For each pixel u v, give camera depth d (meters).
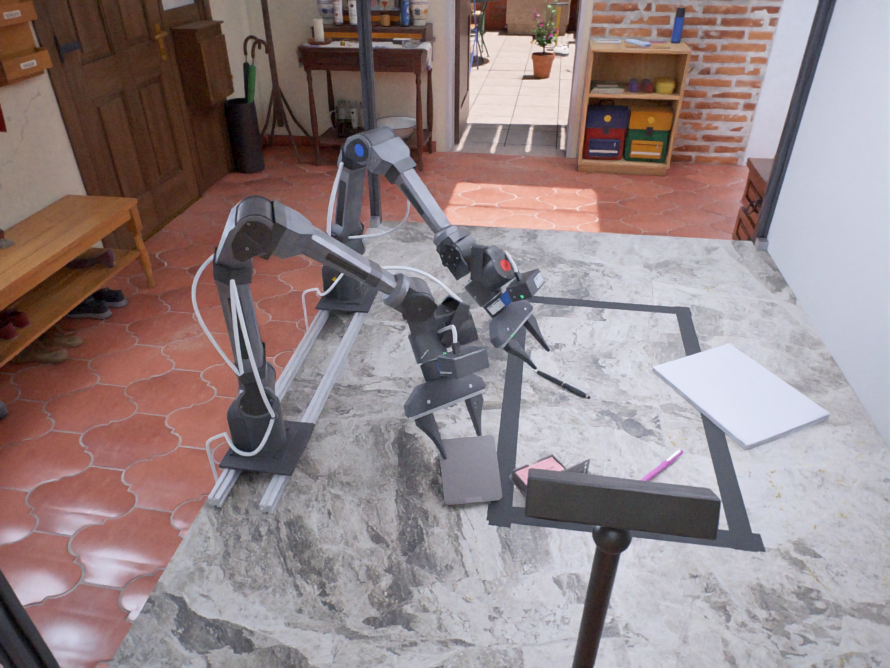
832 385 1.277
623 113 4.321
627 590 0.896
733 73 4.313
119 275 3.309
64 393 2.495
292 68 4.808
